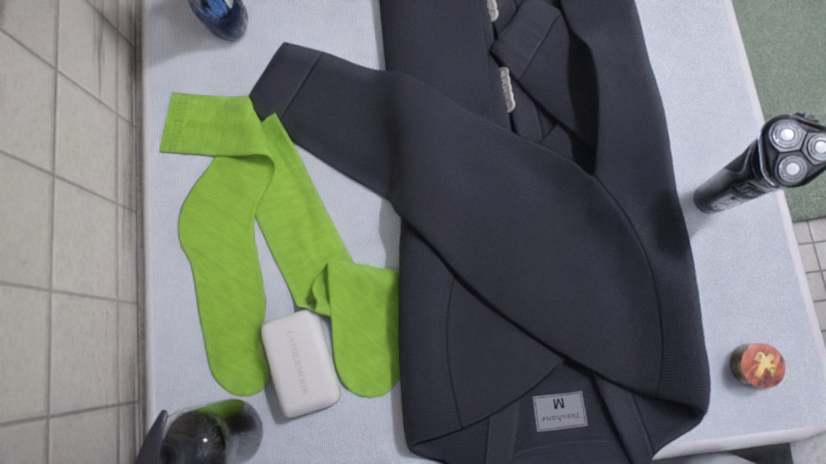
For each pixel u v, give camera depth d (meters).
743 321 0.595
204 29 0.691
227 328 0.609
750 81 0.654
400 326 0.579
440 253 0.580
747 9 1.121
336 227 0.632
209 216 0.636
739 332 0.593
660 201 0.577
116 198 0.633
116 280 0.612
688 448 0.570
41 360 0.481
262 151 0.630
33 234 0.491
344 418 0.588
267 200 0.639
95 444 0.539
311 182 0.643
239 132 0.648
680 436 0.569
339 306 0.600
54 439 0.484
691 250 0.582
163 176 0.652
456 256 0.586
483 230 0.590
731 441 0.570
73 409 0.514
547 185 0.606
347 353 0.599
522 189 0.602
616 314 0.579
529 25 0.657
